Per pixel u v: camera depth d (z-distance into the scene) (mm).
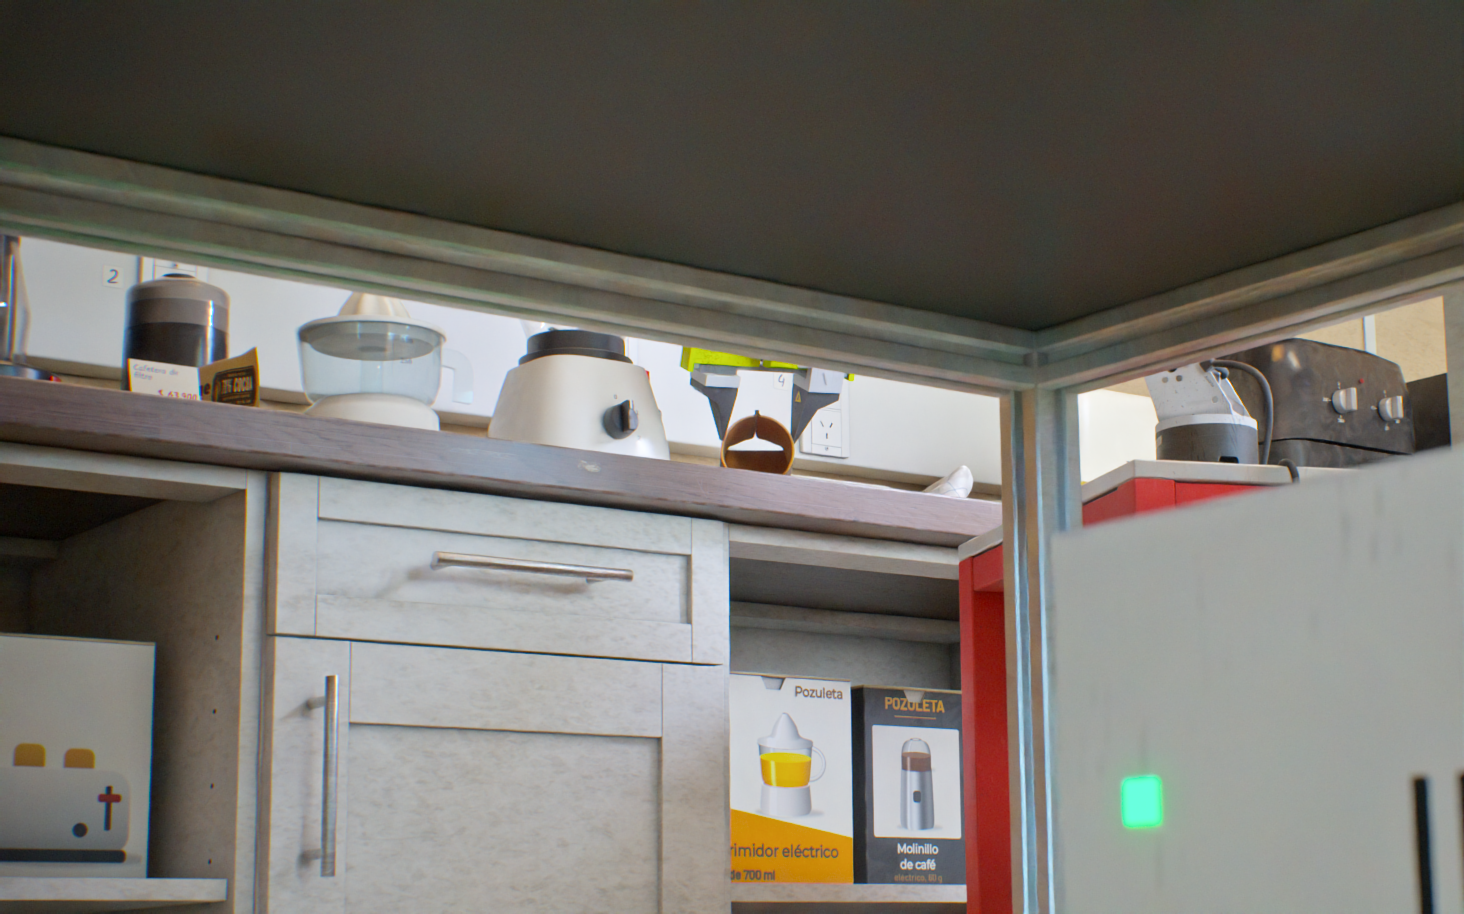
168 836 2284
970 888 2468
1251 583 478
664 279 1332
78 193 1144
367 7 984
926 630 3241
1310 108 1124
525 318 1309
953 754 2867
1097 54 1052
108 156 1149
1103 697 505
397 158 1162
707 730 2470
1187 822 484
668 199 1231
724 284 1356
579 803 2377
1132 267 1367
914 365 1432
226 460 2207
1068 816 509
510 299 1272
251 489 2237
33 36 1005
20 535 2535
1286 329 1372
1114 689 503
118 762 2241
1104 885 499
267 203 1194
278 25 1000
